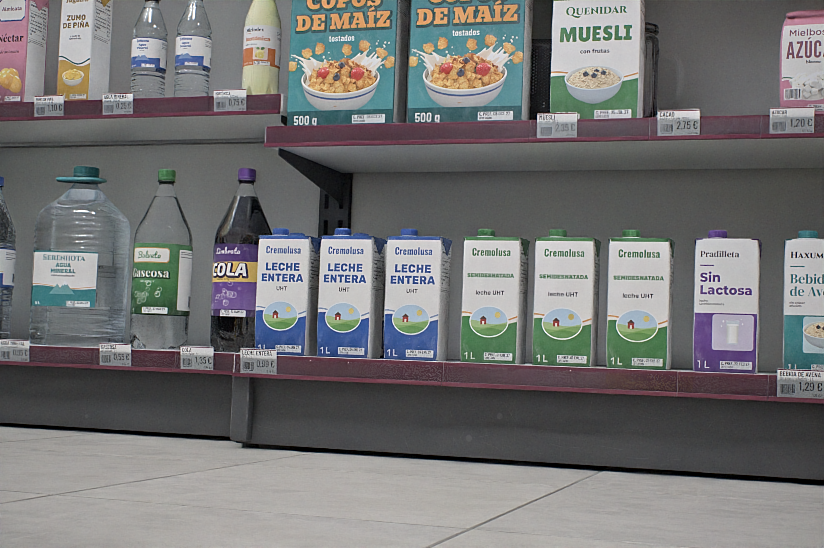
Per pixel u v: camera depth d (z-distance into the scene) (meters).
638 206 2.241
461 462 1.905
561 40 1.991
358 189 2.411
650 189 2.236
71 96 2.350
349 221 2.411
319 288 2.007
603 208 2.260
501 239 1.919
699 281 1.823
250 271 2.183
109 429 2.336
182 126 2.370
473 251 1.932
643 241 1.852
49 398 2.269
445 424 1.920
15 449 1.842
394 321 1.962
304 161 2.236
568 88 1.982
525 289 1.939
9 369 2.300
